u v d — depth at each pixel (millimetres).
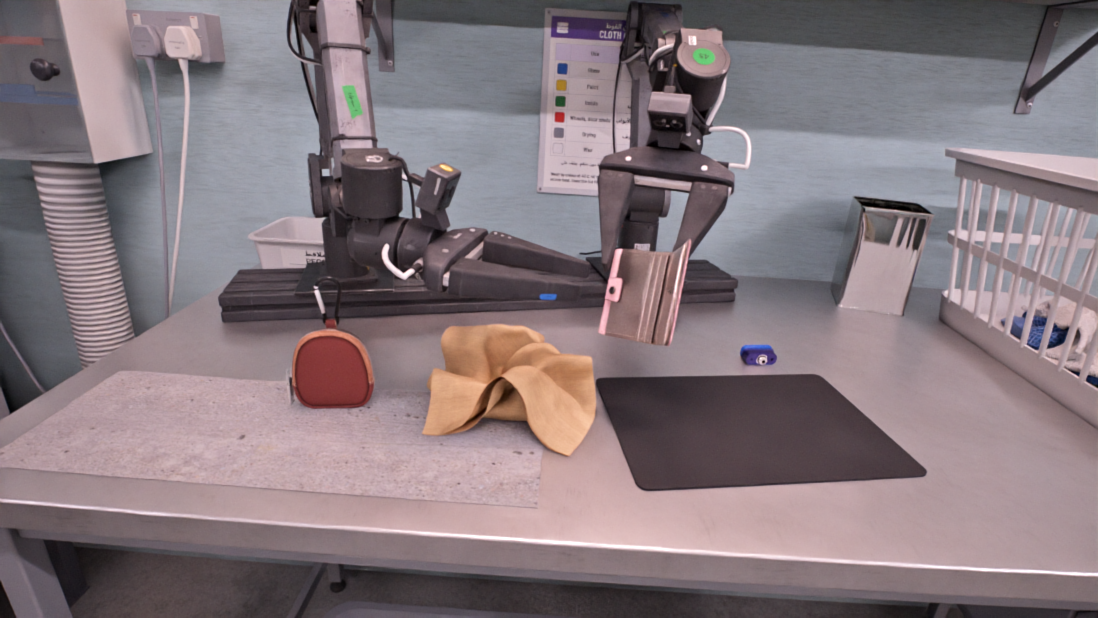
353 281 865
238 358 725
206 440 566
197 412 609
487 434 604
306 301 836
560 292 553
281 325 822
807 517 515
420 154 1104
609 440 608
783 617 1449
